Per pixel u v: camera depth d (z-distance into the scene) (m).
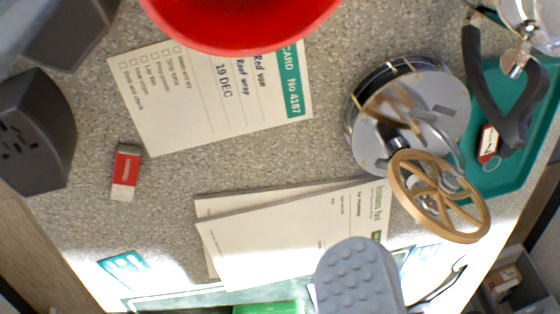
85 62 0.286
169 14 0.191
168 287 0.507
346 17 0.307
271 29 0.214
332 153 0.402
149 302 0.526
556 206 2.379
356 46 0.326
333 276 0.099
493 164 0.465
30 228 1.659
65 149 0.286
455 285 0.700
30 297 2.035
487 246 0.623
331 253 0.103
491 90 0.382
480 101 0.256
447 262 0.622
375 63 0.341
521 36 0.219
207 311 0.568
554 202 2.399
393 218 0.499
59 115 0.283
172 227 0.429
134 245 0.438
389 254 0.097
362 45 0.326
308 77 0.338
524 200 0.554
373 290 0.089
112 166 0.358
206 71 0.314
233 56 0.206
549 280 2.484
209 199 0.402
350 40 0.321
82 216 0.393
